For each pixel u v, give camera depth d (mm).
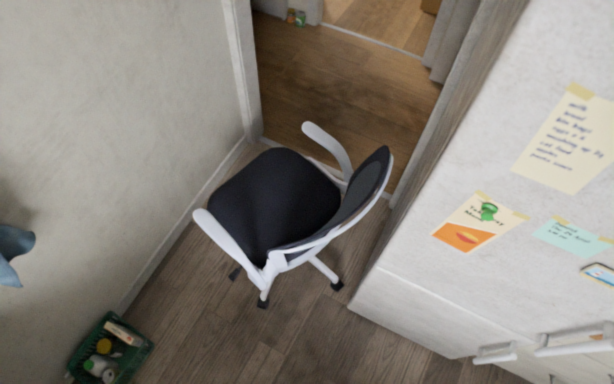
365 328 1652
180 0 1164
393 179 2060
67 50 873
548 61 362
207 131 1725
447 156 566
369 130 2236
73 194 1108
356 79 2459
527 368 1267
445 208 673
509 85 410
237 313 1689
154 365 1558
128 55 1074
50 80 866
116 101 1115
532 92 400
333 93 2391
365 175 1181
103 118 1095
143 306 1696
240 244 1399
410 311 1252
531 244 620
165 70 1265
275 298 1727
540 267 659
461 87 817
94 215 1242
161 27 1146
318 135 1456
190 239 1878
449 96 1197
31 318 1135
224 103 1753
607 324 677
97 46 953
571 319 750
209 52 1455
